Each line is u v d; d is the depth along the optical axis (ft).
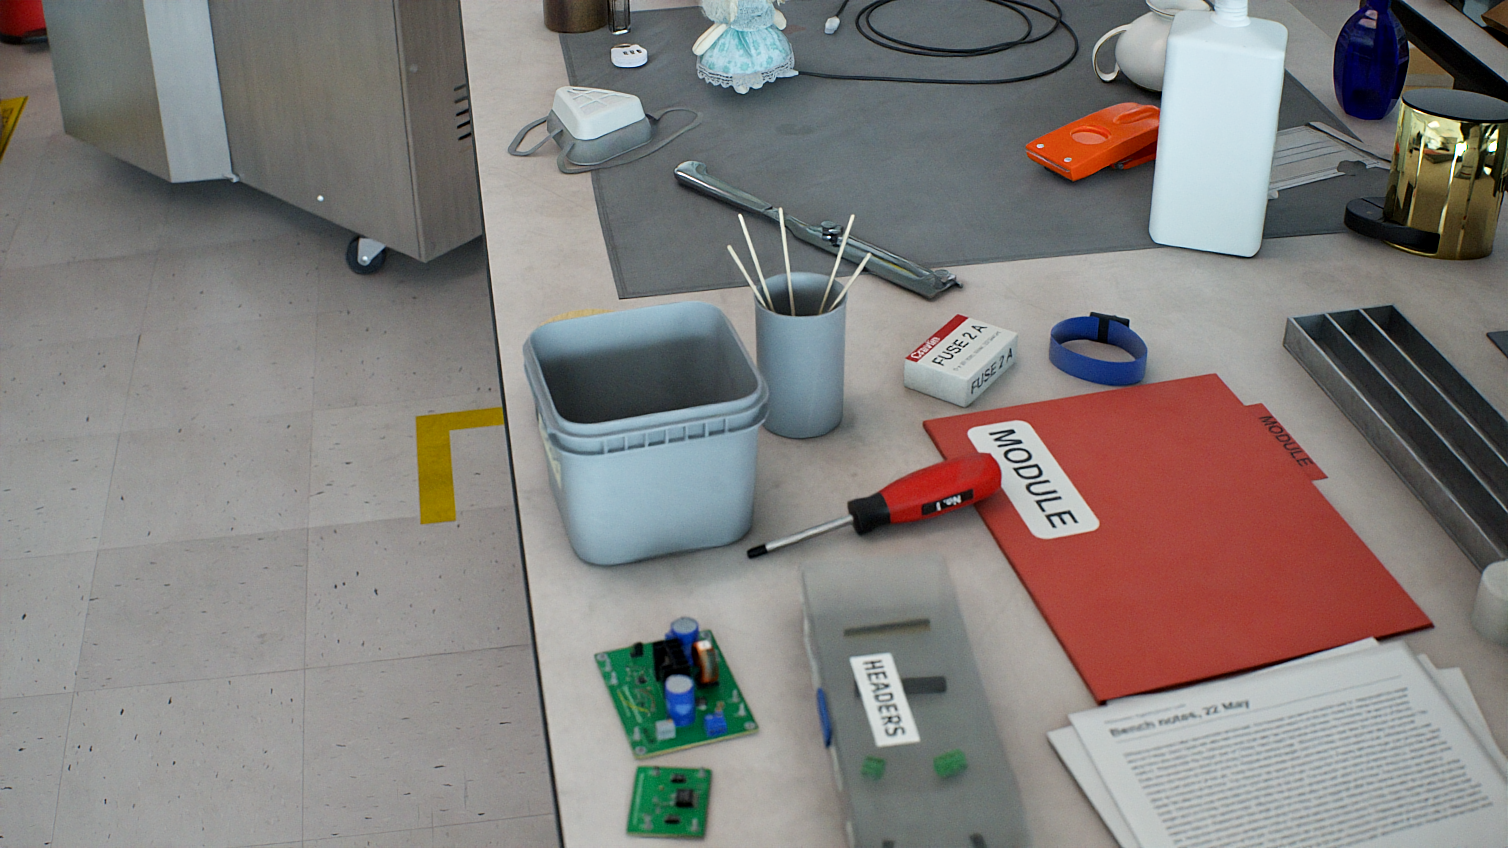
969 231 4.880
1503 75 5.869
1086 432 4.048
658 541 3.674
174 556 8.121
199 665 7.489
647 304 4.577
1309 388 4.217
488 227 4.944
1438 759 3.132
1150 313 4.514
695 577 3.660
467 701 7.309
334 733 7.148
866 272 4.695
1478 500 3.764
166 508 8.434
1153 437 4.028
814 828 3.079
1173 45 4.503
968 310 4.533
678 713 3.261
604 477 3.544
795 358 3.948
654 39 6.071
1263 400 4.176
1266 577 3.603
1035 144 5.140
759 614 3.561
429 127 9.525
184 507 8.440
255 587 7.932
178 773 6.942
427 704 7.294
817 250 4.797
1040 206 5.002
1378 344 4.292
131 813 6.750
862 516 3.722
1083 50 5.966
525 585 3.657
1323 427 4.078
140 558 8.109
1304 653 3.405
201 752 7.045
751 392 3.659
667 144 5.363
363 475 8.646
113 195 11.295
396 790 6.881
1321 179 5.145
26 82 13.018
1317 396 4.188
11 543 8.204
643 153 5.303
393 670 7.469
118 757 7.011
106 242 10.746
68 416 9.118
